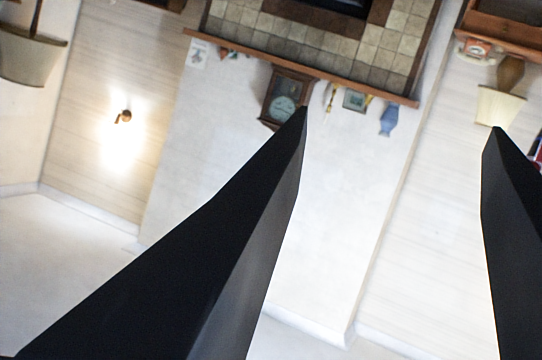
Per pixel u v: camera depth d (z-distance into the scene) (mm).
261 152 122
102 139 4561
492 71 3628
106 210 4605
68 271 3579
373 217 3637
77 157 4649
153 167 4440
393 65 3390
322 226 3746
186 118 3985
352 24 3444
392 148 3564
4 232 3829
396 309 3945
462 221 3761
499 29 3210
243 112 3850
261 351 3365
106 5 4448
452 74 3703
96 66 4522
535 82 3556
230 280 95
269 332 3625
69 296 3292
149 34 4354
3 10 3886
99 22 4480
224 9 3689
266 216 111
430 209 3818
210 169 3961
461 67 3683
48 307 3113
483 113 3434
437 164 3780
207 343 91
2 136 4264
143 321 86
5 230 3863
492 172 130
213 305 89
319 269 3777
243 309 111
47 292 3260
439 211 3801
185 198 4039
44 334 84
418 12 3321
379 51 3408
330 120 3671
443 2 3324
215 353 98
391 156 3570
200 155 3975
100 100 4537
